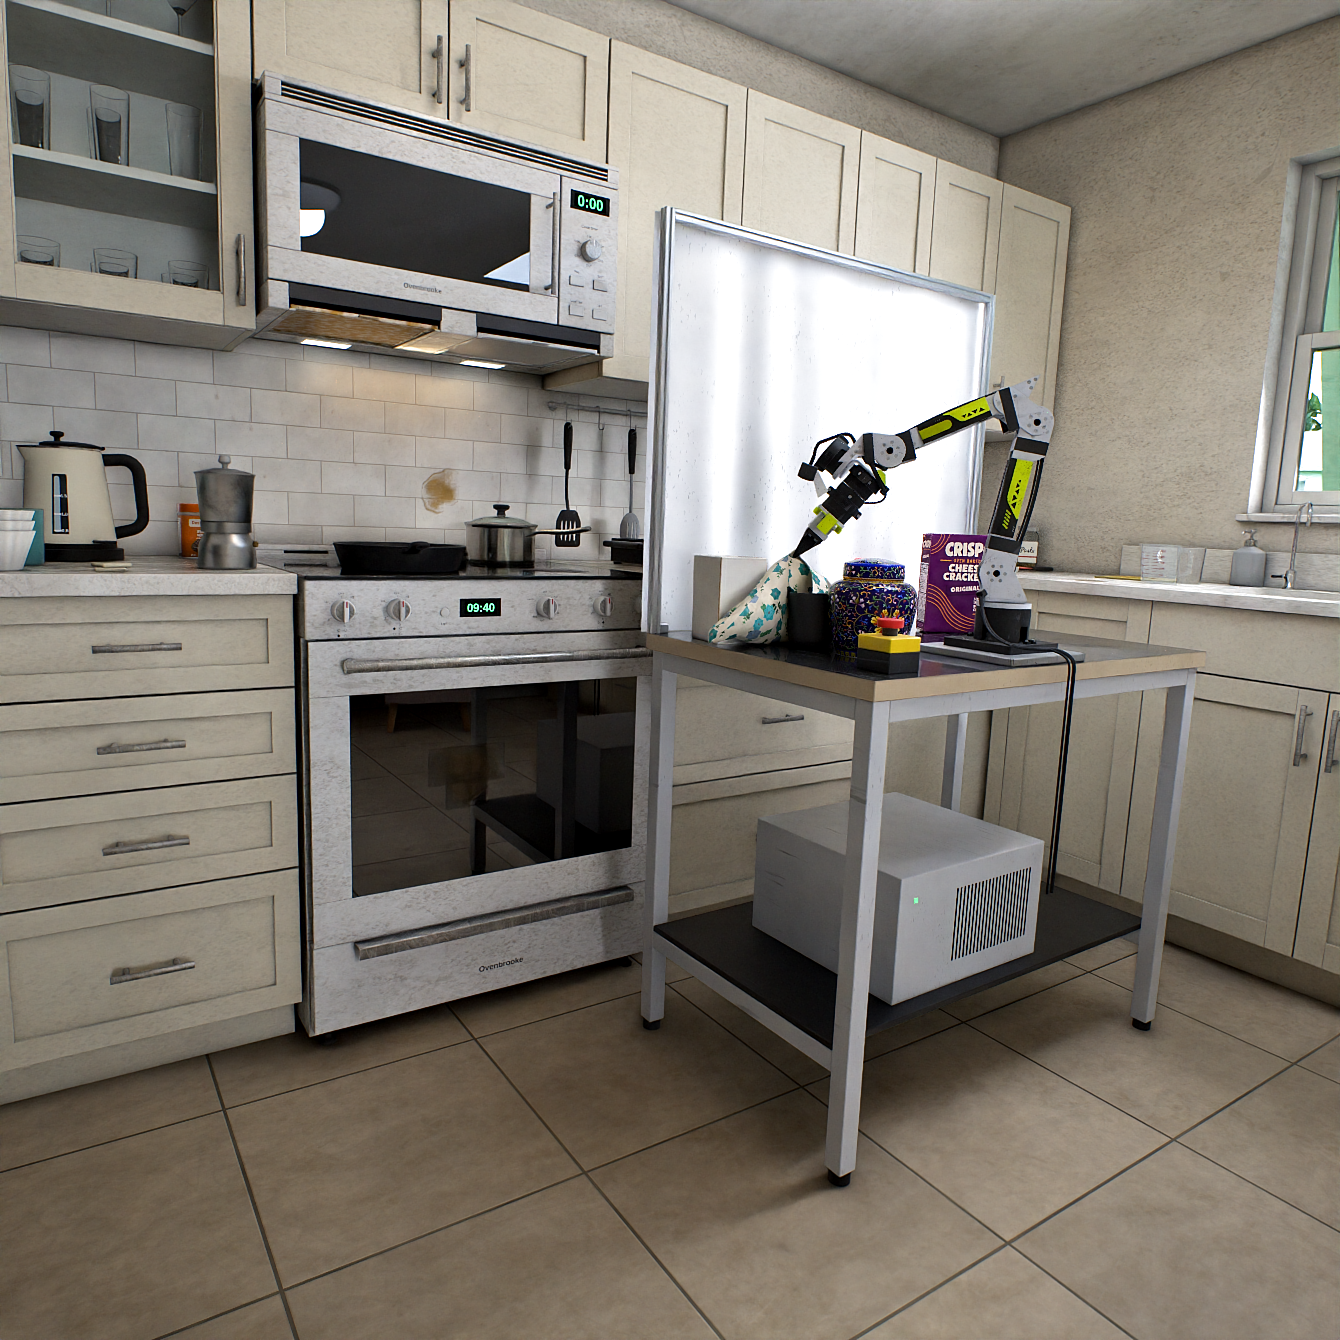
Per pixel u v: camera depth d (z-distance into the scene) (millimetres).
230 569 1696
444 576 1778
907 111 3110
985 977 1722
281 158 1753
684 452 1846
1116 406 3061
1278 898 2155
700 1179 1495
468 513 2458
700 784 2254
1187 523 2890
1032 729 2686
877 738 1386
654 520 1795
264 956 1747
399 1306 1230
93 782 1545
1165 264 2904
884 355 2118
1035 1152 1590
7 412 1888
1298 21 2526
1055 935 1916
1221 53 2712
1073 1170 1548
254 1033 1828
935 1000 1630
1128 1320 1250
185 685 1602
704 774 2257
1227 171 2739
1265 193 2658
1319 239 2666
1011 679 1535
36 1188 1412
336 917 1752
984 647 1635
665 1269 1310
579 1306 1242
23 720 1479
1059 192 3188
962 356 2262
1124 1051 1917
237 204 1789
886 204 2704
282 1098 1658
